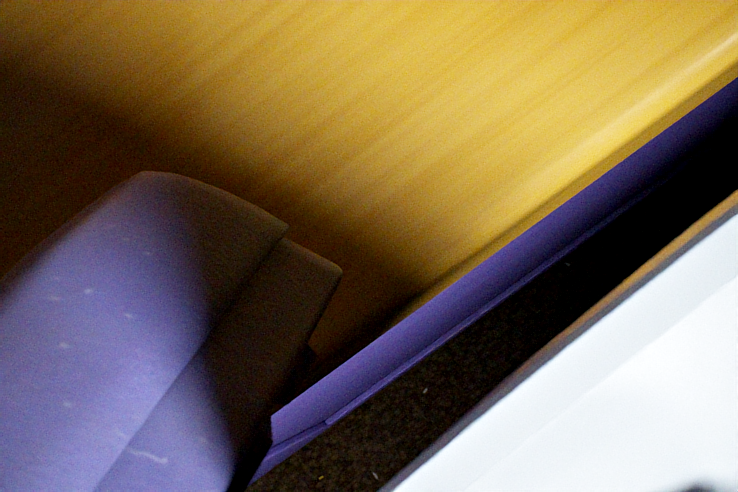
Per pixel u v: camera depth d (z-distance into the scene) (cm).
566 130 17.4
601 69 17.3
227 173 17.9
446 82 17.6
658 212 103.7
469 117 17.5
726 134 88.6
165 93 18.1
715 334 5.5
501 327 104.9
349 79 17.8
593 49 17.4
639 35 17.3
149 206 5.7
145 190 5.9
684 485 6.7
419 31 17.7
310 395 53.8
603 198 64.4
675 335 5.1
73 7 18.3
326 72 17.8
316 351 17.8
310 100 17.8
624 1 17.3
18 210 18.3
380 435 105.8
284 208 17.8
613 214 89.3
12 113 18.3
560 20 17.4
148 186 6.0
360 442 106.0
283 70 17.9
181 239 5.5
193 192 6.0
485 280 61.9
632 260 103.8
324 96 17.8
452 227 17.5
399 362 85.4
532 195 17.5
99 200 5.8
